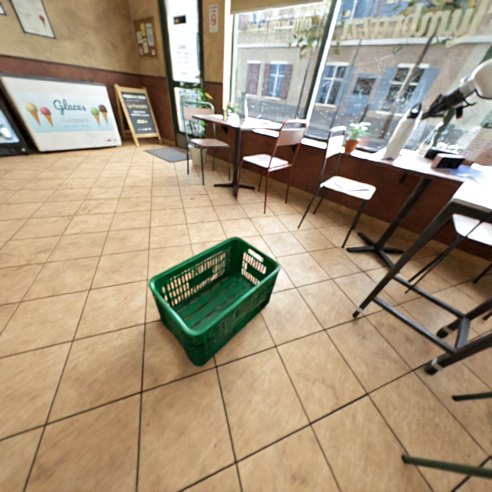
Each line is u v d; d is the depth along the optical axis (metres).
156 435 0.667
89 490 0.565
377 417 0.767
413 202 1.325
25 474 0.575
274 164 1.866
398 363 0.941
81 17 2.738
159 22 2.762
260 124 1.896
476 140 1.202
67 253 1.288
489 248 1.562
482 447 0.728
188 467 0.618
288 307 1.130
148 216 1.739
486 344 0.716
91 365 0.807
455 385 0.889
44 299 1.016
